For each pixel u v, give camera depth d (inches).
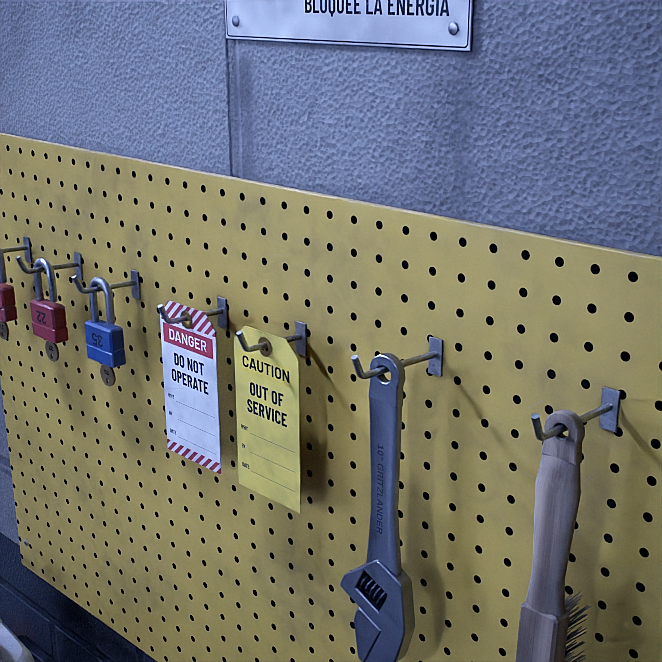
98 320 38.46
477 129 27.23
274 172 33.22
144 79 36.89
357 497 32.84
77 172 39.87
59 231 41.88
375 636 29.95
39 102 42.22
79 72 39.67
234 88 33.61
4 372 48.46
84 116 40.15
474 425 28.62
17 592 55.59
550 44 25.12
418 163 28.91
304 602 36.16
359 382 31.49
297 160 32.33
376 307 30.21
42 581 53.04
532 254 25.90
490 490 28.78
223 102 34.16
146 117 37.35
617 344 24.80
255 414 32.93
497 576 29.38
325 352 32.26
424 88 28.14
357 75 29.73
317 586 35.42
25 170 42.62
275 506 36.03
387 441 27.90
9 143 43.00
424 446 30.19
